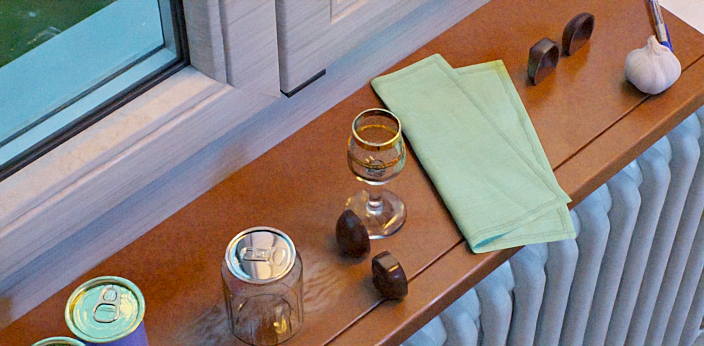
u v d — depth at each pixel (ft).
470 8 4.552
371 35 4.093
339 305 3.845
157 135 3.661
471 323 4.742
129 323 3.467
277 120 4.149
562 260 4.971
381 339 3.776
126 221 3.919
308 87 4.160
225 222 4.030
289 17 3.755
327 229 4.011
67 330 3.801
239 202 4.076
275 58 3.823
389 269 3.759
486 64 4.413
